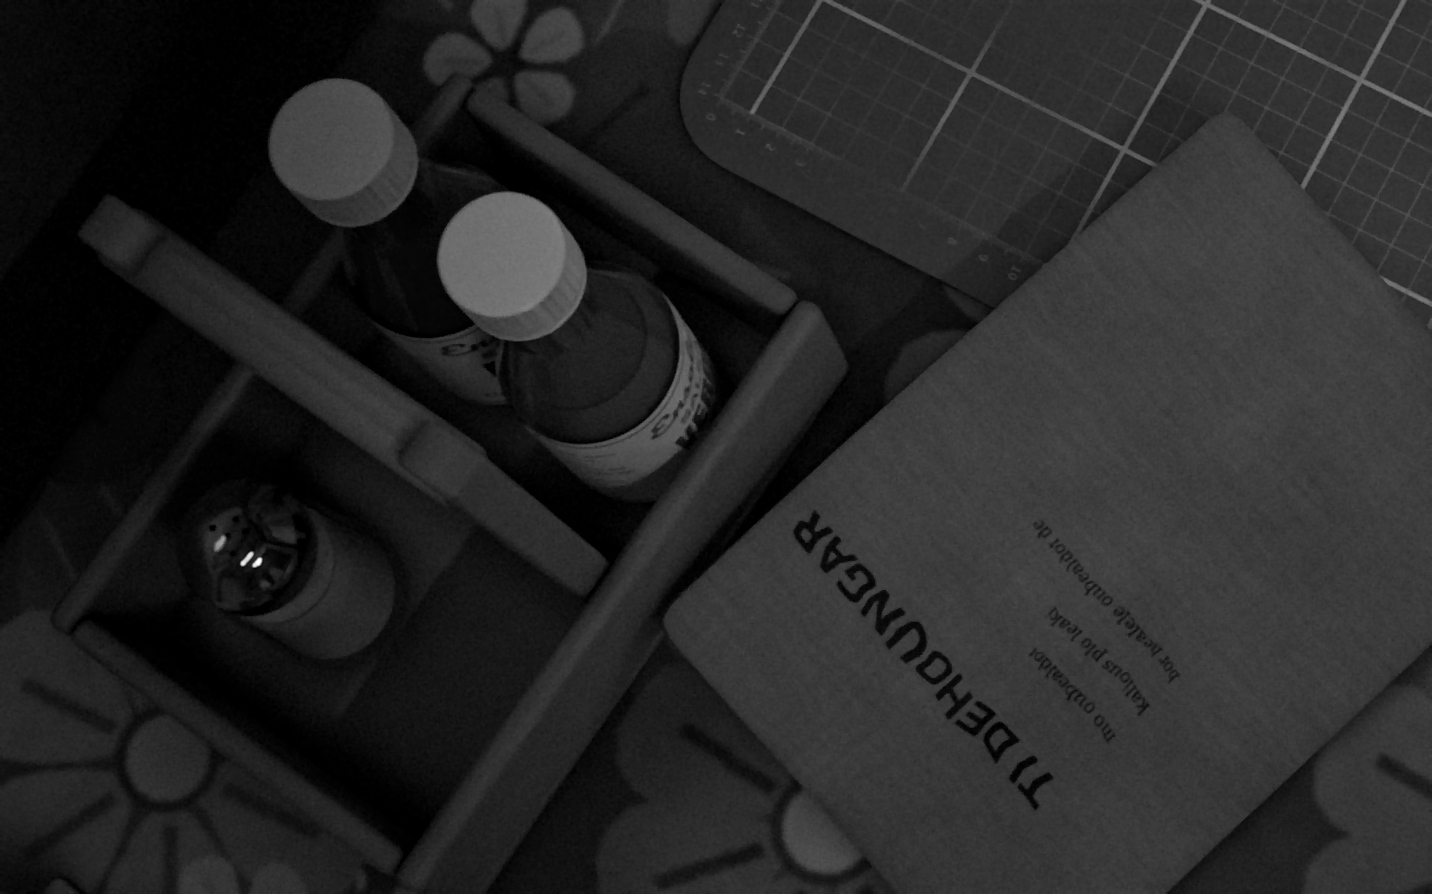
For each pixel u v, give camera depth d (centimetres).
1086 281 76.3
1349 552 75.6
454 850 68.6
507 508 61.1
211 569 66.8
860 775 73.9
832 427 77.4
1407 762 74.6
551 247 60.3
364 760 73.9
